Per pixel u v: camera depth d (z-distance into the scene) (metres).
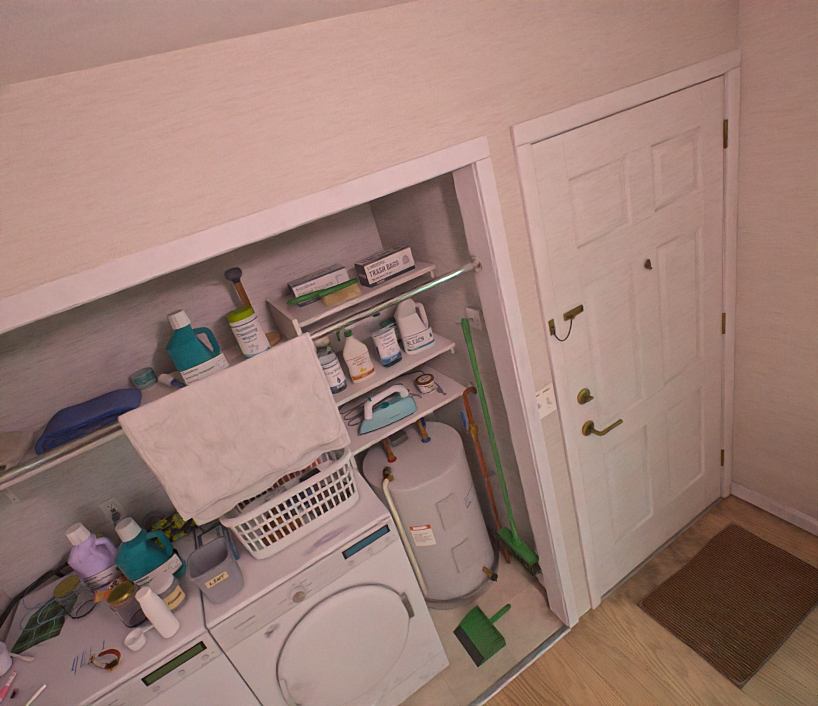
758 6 1.536
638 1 1.384
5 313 0.880
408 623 1.834
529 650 2.060
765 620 1.900
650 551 2.276
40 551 1.908
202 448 1.163
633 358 1.824
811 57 1.478
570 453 1.764
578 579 2.043
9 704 1.411
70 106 0.856
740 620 1.927
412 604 1.869
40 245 0.888
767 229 1.796
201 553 1.575
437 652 2.017
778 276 1.834
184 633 1.462
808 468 2.063
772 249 1.811
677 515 2.307
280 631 1.605
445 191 1.568
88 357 1.808
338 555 1.628
